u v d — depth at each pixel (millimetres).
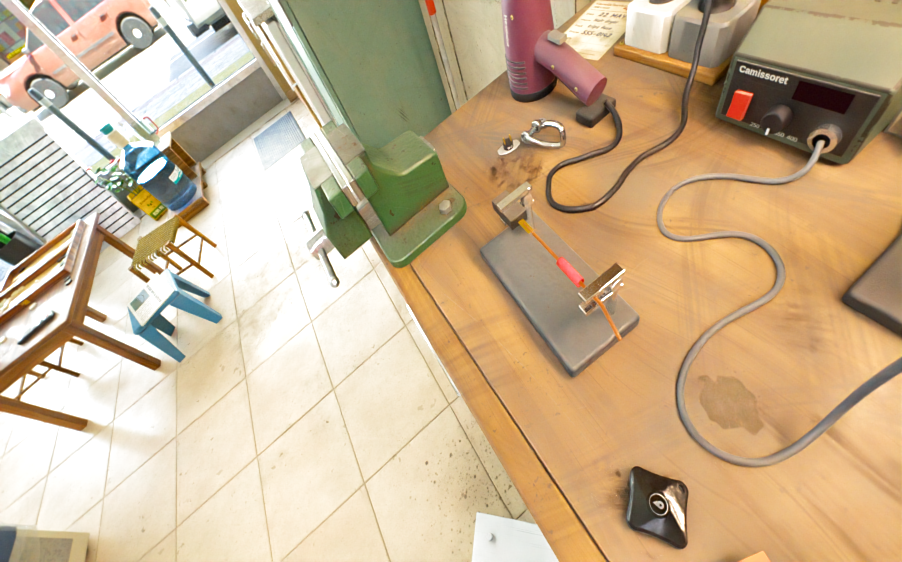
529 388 318
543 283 350
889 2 282
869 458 224
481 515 1051
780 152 354
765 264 304
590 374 307
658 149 401
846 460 227
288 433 1442
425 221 458
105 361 2144
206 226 2594
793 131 338
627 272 343
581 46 566
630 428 276
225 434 1548
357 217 422
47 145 2644
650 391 284
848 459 227
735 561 221
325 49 1224
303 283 1893
